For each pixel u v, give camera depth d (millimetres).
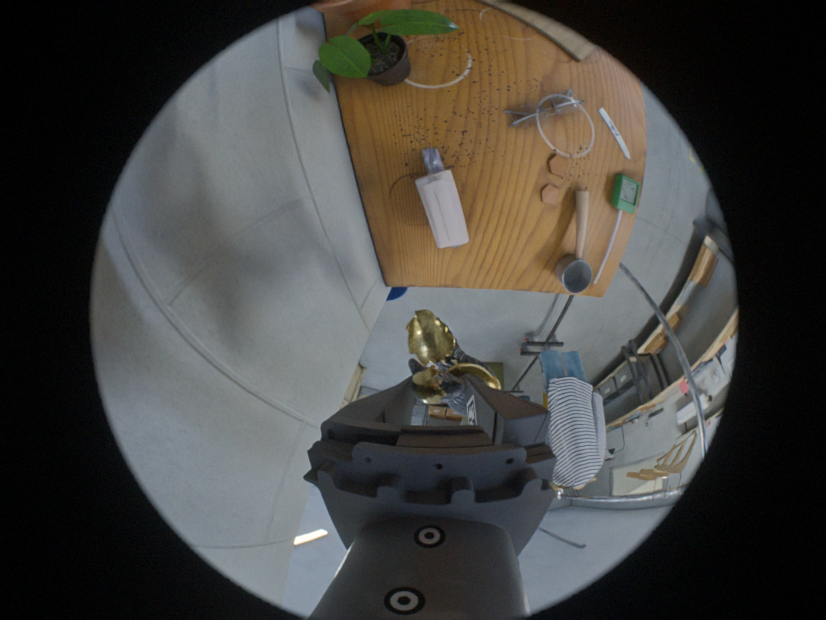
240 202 96
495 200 242
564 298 1268
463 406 130
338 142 195
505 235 279
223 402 90
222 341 97
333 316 252
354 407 70
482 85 113
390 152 218
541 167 180
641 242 648
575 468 583
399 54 70
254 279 128
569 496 505
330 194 212
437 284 390
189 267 65
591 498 332
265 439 123
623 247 199
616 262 226
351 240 281
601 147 108
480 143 183
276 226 142
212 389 82
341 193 235
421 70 108
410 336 167
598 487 1160
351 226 275
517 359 2017
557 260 279
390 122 181
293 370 178
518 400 68
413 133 191
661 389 771
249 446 102
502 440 53
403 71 100
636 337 1244
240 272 112
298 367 186
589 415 776
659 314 300
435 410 3535
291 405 168
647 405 770
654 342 919
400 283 409
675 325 614
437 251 334
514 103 121
